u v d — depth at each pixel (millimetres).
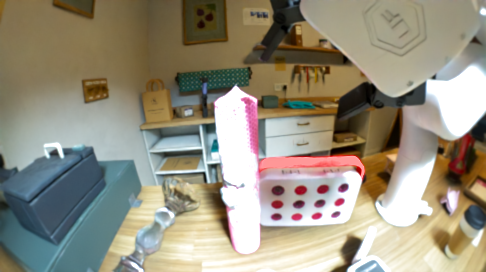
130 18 1153
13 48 191
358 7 67
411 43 62
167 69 1729
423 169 216
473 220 77
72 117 607
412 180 234
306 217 318
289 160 306
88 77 730
